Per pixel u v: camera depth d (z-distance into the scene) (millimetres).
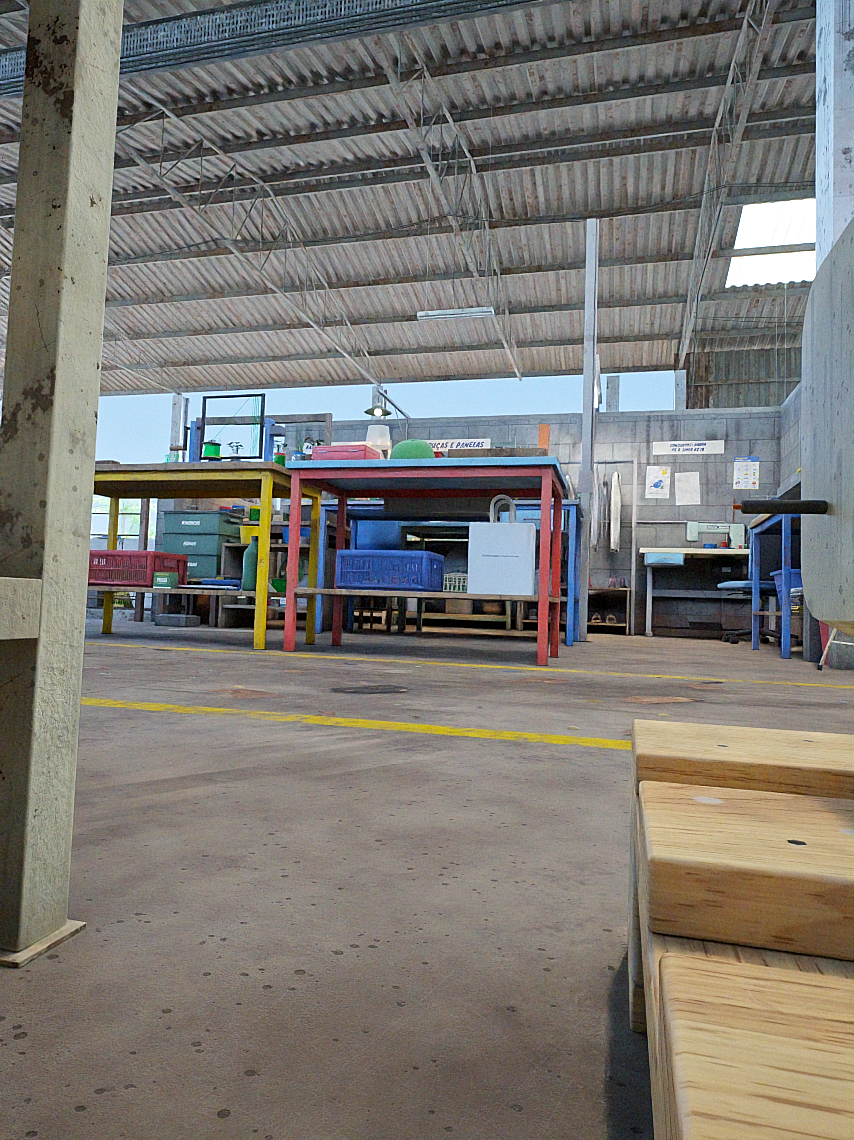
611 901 545
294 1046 355
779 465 6631
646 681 2280
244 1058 344
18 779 435
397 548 5577
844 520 305
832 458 323
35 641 439
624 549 6930
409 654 3108
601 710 1583
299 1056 347
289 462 3043
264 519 3077
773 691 2114
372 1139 295
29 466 448
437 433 7477
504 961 447
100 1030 362
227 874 572
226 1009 384
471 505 3427
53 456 447
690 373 20056
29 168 463
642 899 247
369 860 614
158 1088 321
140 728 1178
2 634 412
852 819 258
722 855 214
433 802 800
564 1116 313
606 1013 394
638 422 6973
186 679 1866
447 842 667
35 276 456
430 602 7380
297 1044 356
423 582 3017
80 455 469
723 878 207
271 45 5830
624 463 6982
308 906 517
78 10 462
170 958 436
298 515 3050
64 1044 350
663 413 6916
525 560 3000
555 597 3265
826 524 329
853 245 302
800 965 195
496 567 3022
